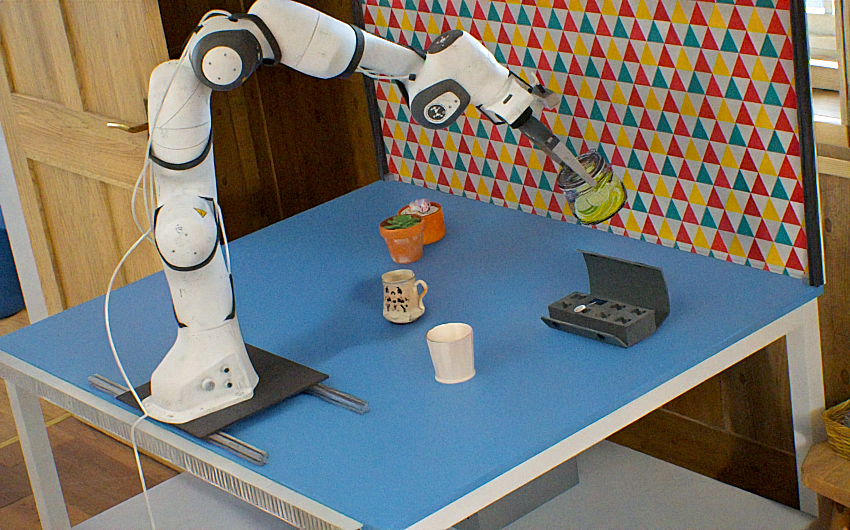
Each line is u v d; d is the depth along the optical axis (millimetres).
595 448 4017
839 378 3839
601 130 3788
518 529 3736
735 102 3468
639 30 3600
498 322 3518
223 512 3995
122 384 3507
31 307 5213
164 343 3669
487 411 3161
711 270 3602
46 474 3912
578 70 3778
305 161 5195
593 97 3772
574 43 3759
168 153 3146
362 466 3037
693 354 3253
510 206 4113
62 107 4500
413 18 4147
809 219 3407
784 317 3412
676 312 3437
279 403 3319
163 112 3122
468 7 3982
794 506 4083
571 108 3837
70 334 3791
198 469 3183
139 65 4117
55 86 4521
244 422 3265
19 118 4719
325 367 3439
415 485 2946
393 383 3327
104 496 4667
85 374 3580
